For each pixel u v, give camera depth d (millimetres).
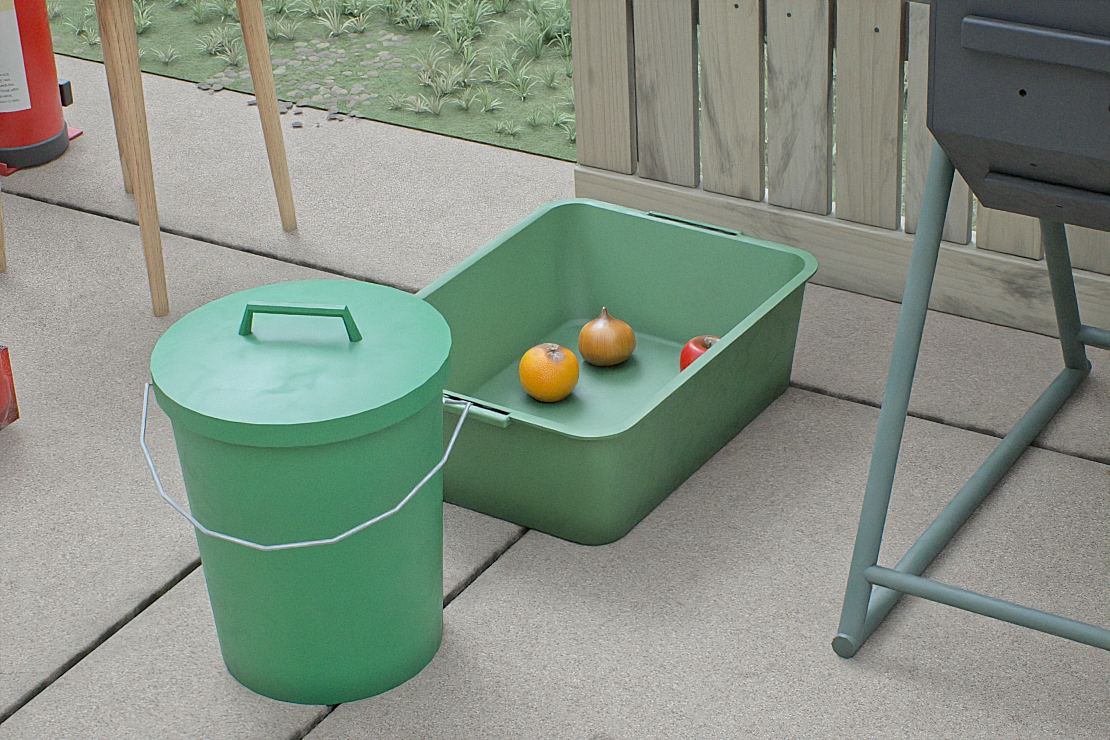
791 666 2729
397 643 2701
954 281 3372
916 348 2688
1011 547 2909
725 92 3445
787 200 3470
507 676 2737
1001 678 2694
